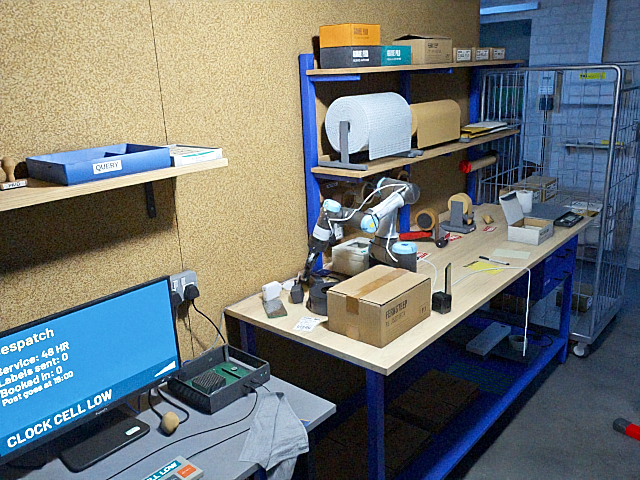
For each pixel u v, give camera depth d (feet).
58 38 4.901
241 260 6.984
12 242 4.890
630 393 9.829
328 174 7.310
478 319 11.637
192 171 5.177
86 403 4.967
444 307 6.389
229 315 6.983
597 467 8.104
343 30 6.657
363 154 7.845
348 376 9.225
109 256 5.613
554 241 8.778
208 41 6.084
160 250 6.058
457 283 7.296
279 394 5.721
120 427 5.364
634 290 14.077
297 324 6.330
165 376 5.573
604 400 9.664
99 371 5.013
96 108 5.262
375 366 5.427
